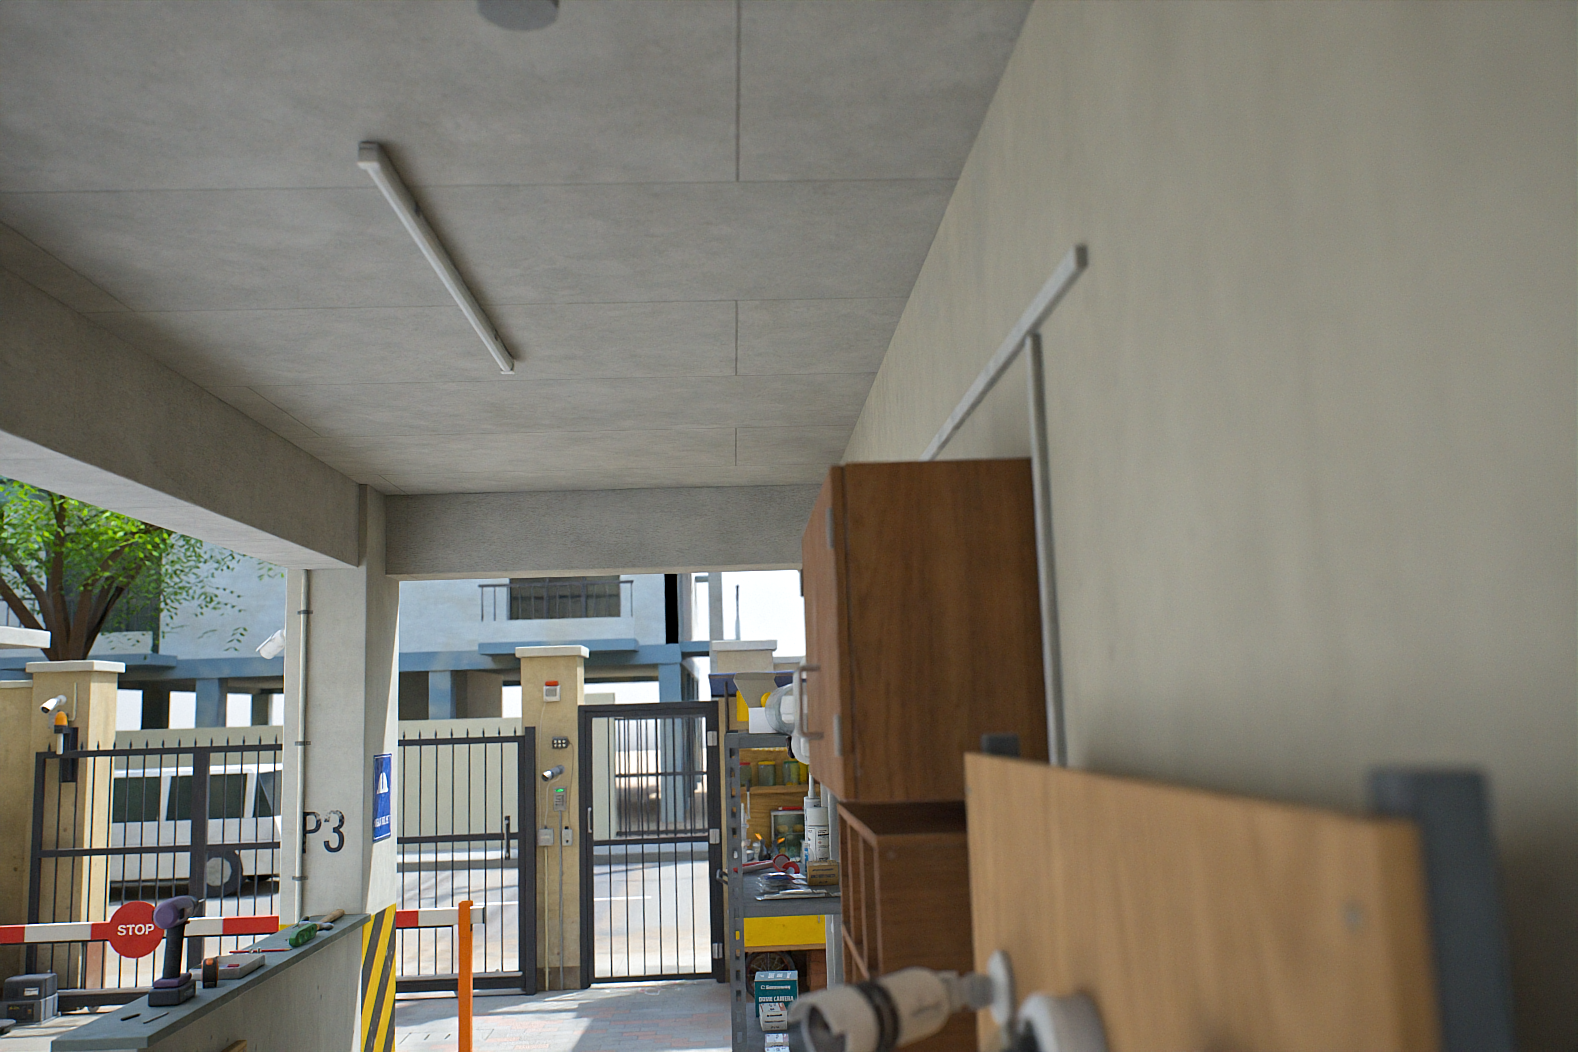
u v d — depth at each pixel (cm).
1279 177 90.1
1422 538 72.8
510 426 379.3
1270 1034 63.4
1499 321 65.0
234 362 303.7
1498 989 52.6
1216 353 102.6
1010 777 122.0
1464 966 52.6
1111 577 132.5
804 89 179.6
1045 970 110.0
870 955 174.9
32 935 651.0
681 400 354.9
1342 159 80.9
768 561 488.4
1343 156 80.8
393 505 485.4
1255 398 95.2
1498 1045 52.2
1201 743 108.2
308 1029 382.6
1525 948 64.3
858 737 158.7
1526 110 62.4
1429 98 70.9
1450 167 69.0
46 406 250.4
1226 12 98.7
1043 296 151.9
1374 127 76.9
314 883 441.4
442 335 288.0
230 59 166.4
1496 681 66.1
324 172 201.3
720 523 489.7
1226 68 99.0
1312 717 87.3
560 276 252.2
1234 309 98.7
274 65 168.3
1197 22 104.7
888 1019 116.7
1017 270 171.0
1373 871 52.7
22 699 922.7
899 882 157.4
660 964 907.0
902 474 163.6
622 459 433.5
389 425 372.9
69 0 151.8
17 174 198.3
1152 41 115.6
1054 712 152.9
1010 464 164.3
